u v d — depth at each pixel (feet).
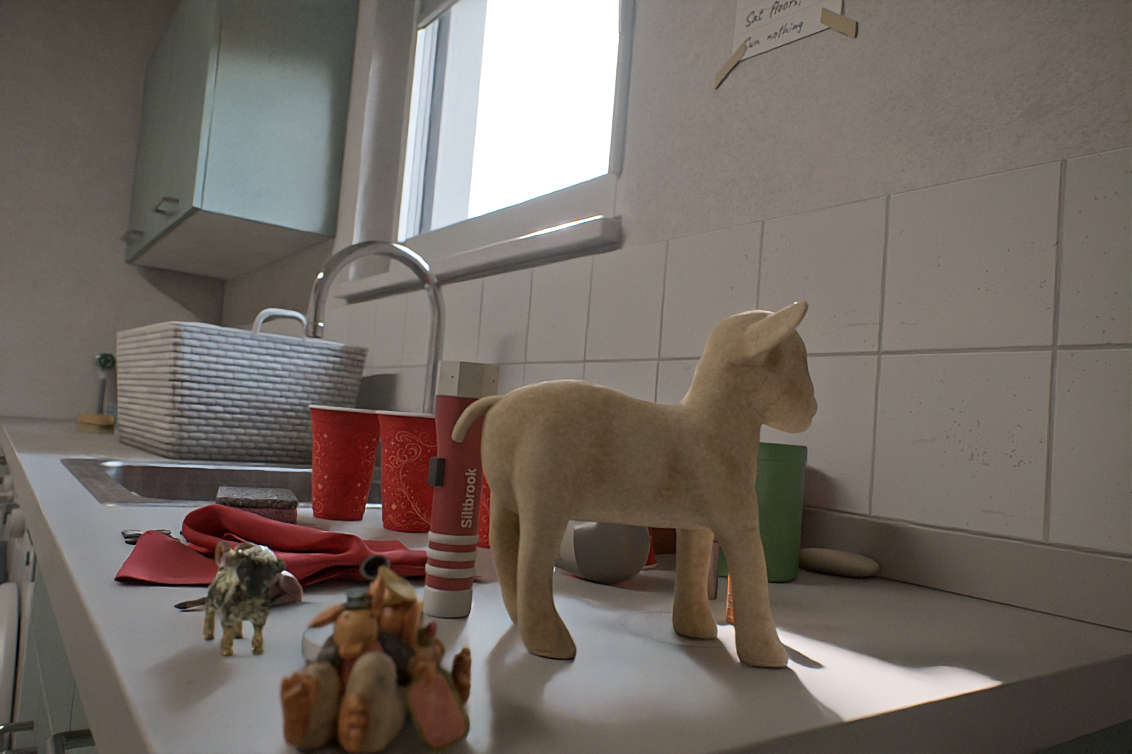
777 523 2.105
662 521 1.360
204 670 1.066
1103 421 1.947
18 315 8.403
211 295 9.494
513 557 1.419
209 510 1.725
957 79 2.366
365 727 0.833
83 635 1.313
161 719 0.894
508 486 1.306
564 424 1.295
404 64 6.517
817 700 1.153
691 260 3.157
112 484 3.013
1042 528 2.033
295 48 6.389
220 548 1.406
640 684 1.159
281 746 0.849
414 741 0.891
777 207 2.867
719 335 1.401
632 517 1.345
